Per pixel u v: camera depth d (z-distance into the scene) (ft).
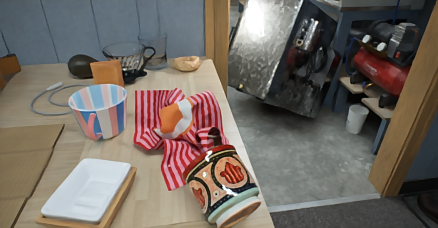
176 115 1.811
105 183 1.547
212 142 1.862
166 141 1.739
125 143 1.963
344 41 7.108
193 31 3.207
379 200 5.241
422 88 4.274
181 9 3.066
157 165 1.783
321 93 6.875
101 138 1.957
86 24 2.992
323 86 6.823
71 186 1.459
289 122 7.360
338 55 6.807
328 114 7.707
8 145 1.901
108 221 1.331
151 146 1.817
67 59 3.146
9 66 2.828
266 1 6.763
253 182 1.355
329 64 6.777
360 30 7.327
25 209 1.498
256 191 1.333
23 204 1.506
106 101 2.153
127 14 3.005
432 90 4.151
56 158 1.834
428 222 4.833
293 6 6.179
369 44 6.275
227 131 2.105
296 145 6.567
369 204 5.161
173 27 3.150
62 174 1.715
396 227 4.762
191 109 1.814
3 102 2.417
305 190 5.422
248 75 6.826
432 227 4.751
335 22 6.984
